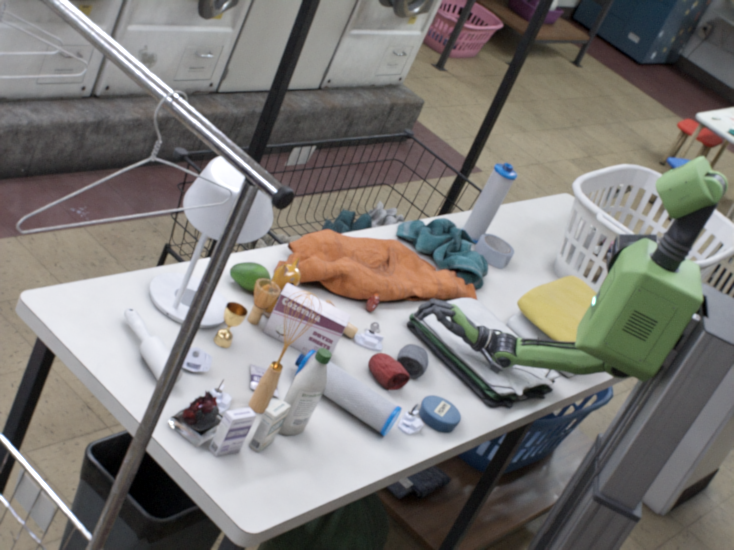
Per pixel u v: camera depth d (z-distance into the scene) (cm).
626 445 280.2
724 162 895.7
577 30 930.5
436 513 383.8
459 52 830.7
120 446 316.3
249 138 576.4
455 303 341.9
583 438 456.7
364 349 313.2
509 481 414.3
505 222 414.6
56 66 482.7
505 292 372.3
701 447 466.3
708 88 1049.6
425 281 346.8
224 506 244.6
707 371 268.0
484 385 317.0
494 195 383.4
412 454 285.2
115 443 313.7
